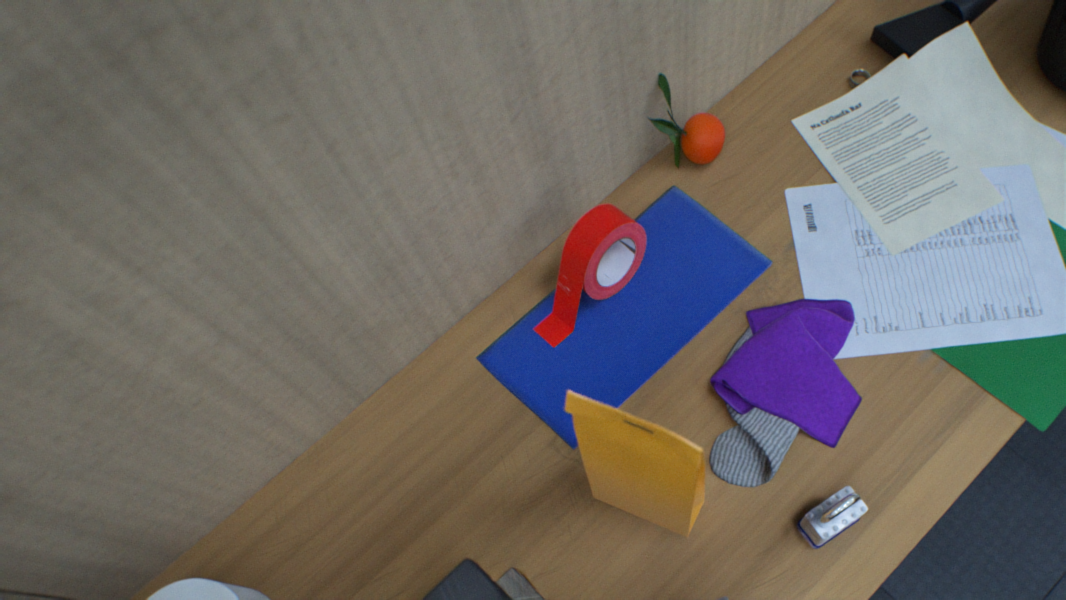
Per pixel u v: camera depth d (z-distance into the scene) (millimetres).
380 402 635
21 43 292
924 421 628
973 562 1500
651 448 444
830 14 769
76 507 478
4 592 485
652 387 639
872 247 680
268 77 377
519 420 630
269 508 606
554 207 651
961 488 610
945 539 1515
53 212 344
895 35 720
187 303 434
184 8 327
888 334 653
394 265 546
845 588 584
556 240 686
